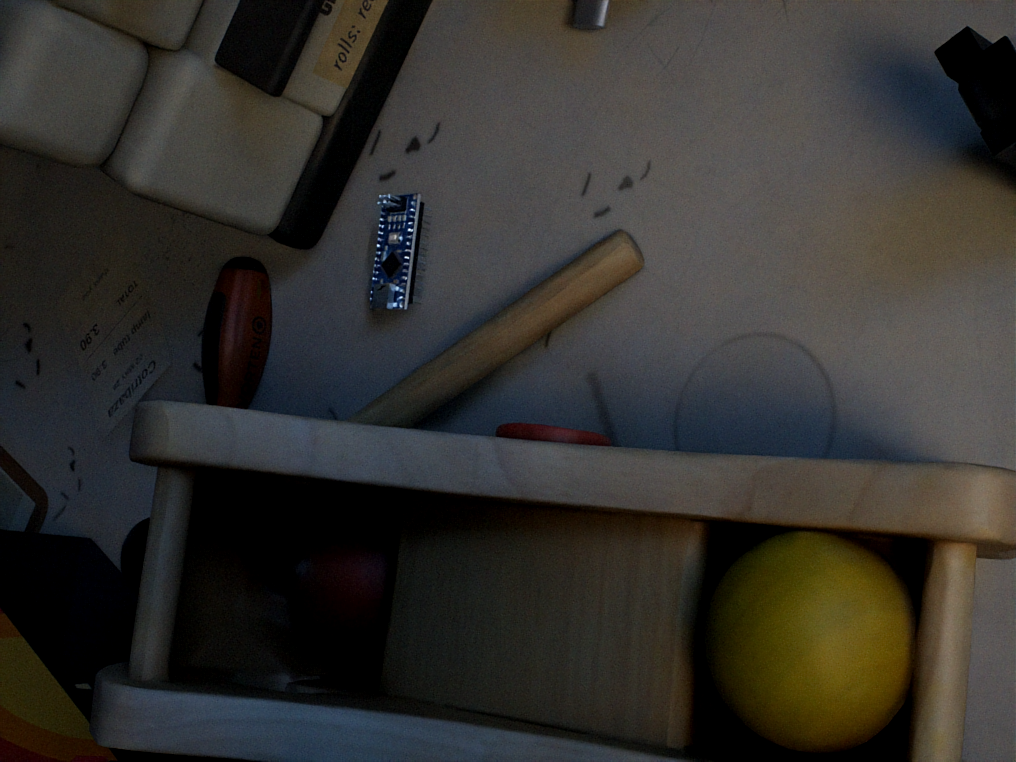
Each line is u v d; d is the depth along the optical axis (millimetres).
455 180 516
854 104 419
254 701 327
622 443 452
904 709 326
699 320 441
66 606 549
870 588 280
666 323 448
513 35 510
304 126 512
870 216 410
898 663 278
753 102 441
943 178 397
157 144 476
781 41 438
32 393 668
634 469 319
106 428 620
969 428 381
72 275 663
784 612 278
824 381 410
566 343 472
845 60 423
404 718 327
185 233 613
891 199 406
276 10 456
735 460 307
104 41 454
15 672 487
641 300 456
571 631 334
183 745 324
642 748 314
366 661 406
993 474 270
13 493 657
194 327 599
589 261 449
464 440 333
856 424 402
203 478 377
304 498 406
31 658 501
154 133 475
